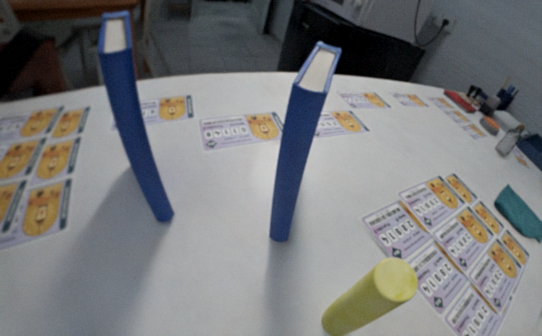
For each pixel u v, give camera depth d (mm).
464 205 332
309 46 886
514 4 853
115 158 143
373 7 759
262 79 342
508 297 242
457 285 228
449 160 412
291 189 136
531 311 242
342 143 312
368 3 732
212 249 150
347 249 207
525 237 353
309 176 247
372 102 443
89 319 69
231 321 124
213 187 184
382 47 943
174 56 1531
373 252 217
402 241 240
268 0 2283
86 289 77
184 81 257
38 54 96
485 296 230
